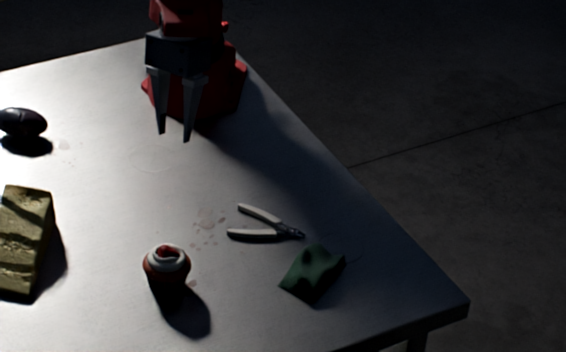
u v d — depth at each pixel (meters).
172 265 2.116
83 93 2.563
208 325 2.109
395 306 2.170
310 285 2.163
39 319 2.094
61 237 2.244
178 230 2.277
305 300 2.167
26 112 2.417
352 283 2.205
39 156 2.406
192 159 2.430
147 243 2.247
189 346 2.071
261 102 2.580
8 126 2.410
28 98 2.539
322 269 2.184
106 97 2.558
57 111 2.514
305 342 2.094
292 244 2.270
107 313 2.114
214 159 2.434
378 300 2.178
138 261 2.211
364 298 2.180
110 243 2.241
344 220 2.327
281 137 2.498
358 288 2.197
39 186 2.342
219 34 2.468
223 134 2.493
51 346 2.051
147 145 2.452
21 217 2.191
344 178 2.417
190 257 2.227
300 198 2.365
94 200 2.323
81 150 2.428
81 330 2.082
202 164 2.420
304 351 2.079
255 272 2.210
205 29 1.912
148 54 2.007
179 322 2.109
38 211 2.192
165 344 2.071
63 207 2.303
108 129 2.481
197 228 2.285
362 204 2.364
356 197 2.378
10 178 2.353
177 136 2.479
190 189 2.364
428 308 2.172
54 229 2.258
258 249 2.254
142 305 2.133
